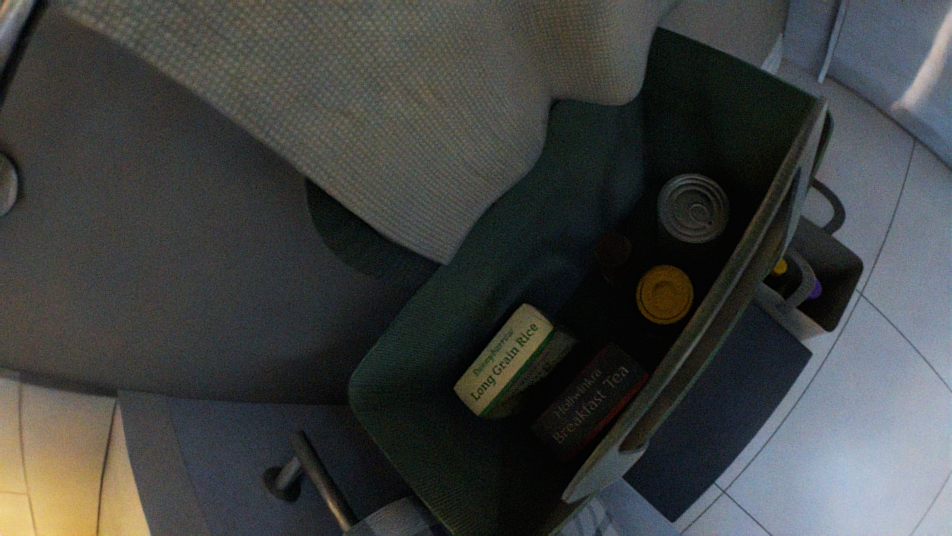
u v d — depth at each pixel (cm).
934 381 45.6
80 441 15.8
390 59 11.6
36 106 7.5
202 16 6.6
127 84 10.6
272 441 26.5
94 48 8.5
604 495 64.7
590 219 38.6
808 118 5.5
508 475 31.0
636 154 37.9
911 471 43.3
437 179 16.9
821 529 53.0
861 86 65.5
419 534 19.3
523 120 17.5
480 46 13.4
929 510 35.6
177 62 6.8
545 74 18.1
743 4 45.2
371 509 27.7
